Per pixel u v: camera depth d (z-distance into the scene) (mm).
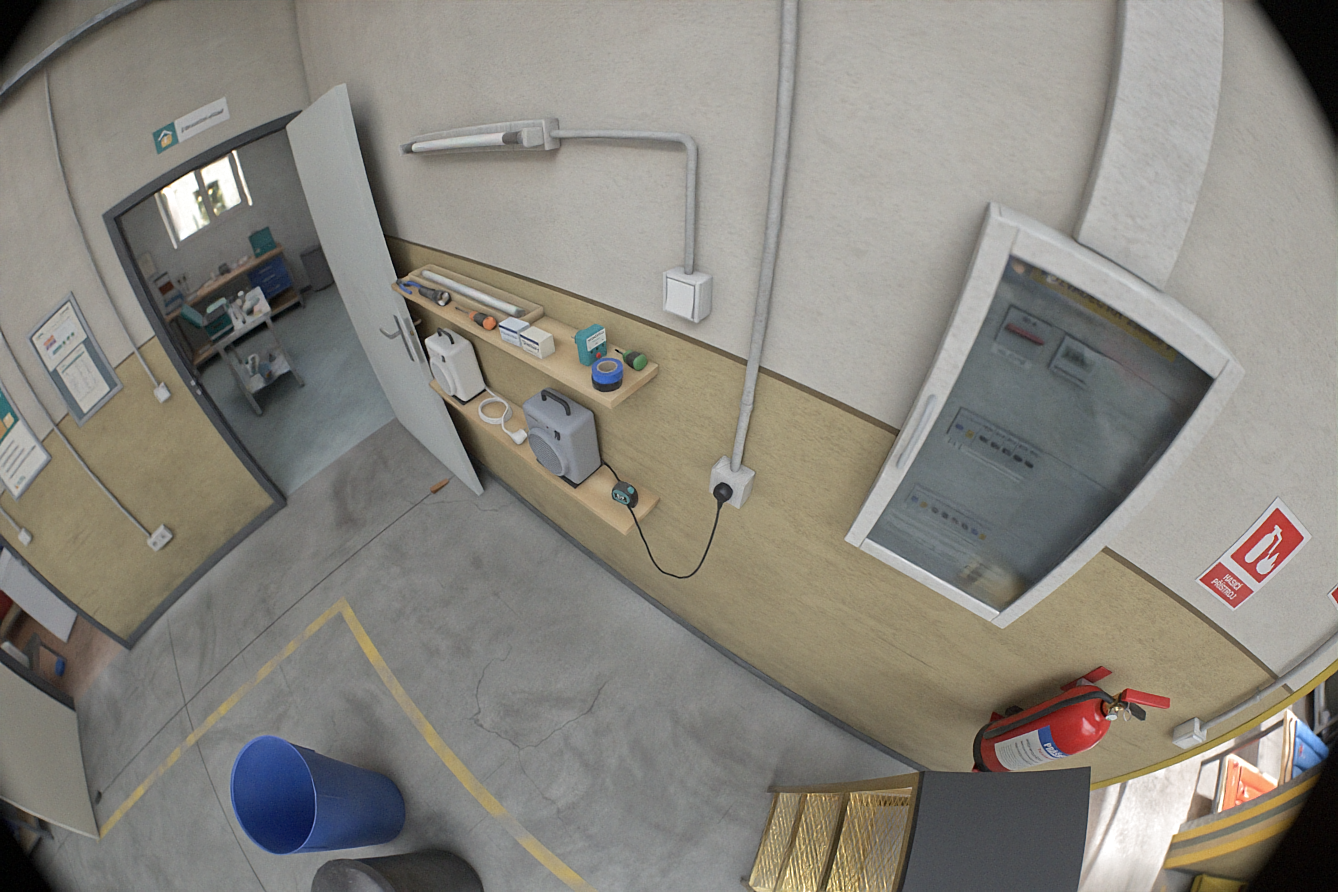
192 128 907
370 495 2289
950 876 322
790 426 768
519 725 1459
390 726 1395
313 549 2001
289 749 908
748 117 480
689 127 541
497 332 1027
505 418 1466
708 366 817
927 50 289
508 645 1705
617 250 787
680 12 419
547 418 1134
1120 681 463
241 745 1156
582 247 842
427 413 2012
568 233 842
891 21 289
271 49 988
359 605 1791
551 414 1141
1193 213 168
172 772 889
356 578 1896
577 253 862
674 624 1780
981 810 387
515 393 1484
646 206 682
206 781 949
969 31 243
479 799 1226
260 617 1664
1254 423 177
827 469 765
